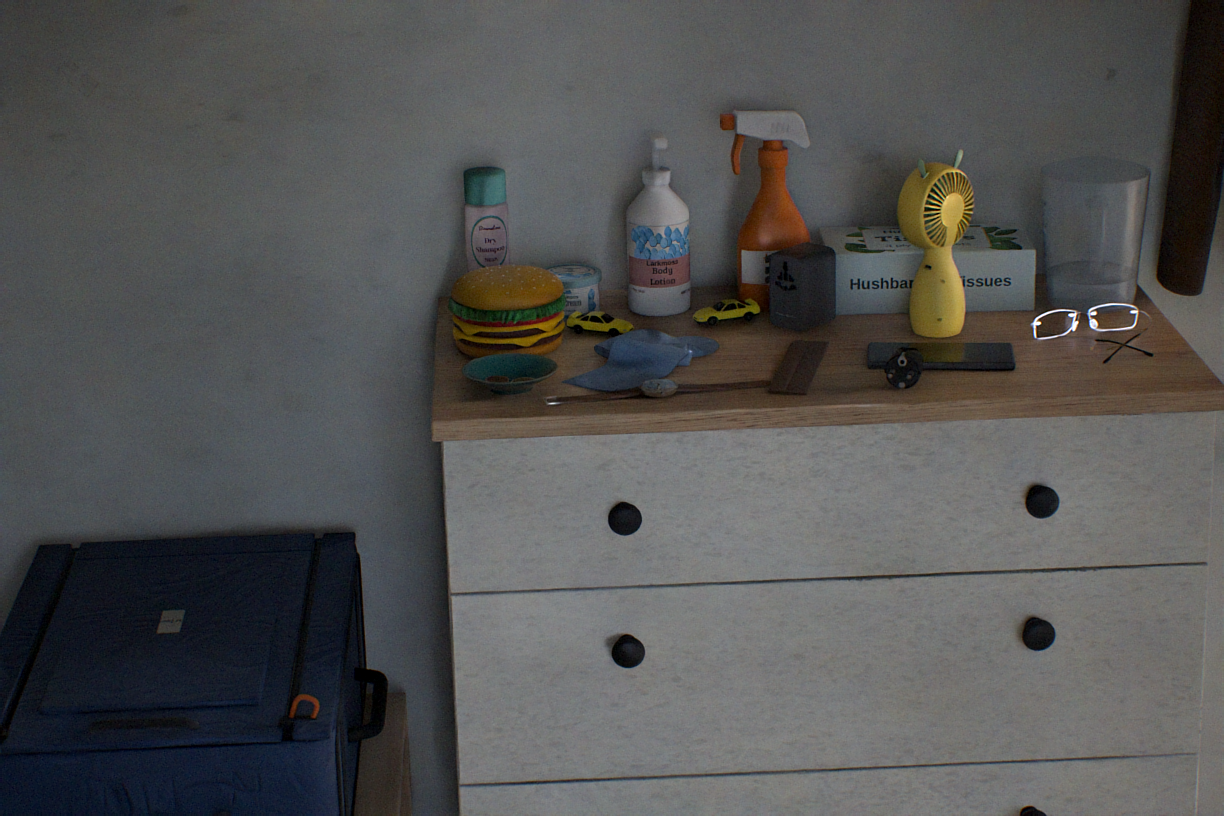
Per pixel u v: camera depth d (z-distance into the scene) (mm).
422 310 3091
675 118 3033
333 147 3026
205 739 2575
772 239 2938
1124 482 2705
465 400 2700
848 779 2798
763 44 3010
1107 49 3029
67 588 2949
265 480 3149
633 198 3060
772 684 2759
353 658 2934
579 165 3045
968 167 3066
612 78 3015
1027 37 3021
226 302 3078
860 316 2943
